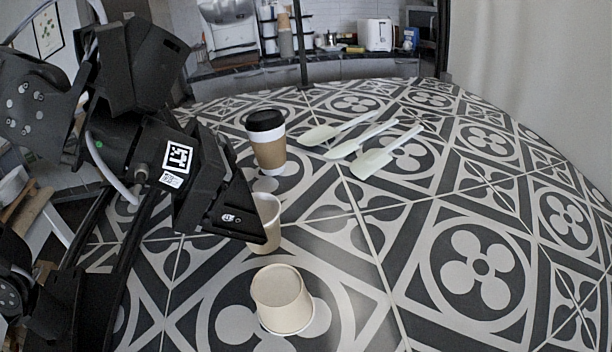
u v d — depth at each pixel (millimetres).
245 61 1167
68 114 113
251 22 1184
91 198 1915
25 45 1076
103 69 117
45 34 1110
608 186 214
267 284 206
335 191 377
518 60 452
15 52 77
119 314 227
